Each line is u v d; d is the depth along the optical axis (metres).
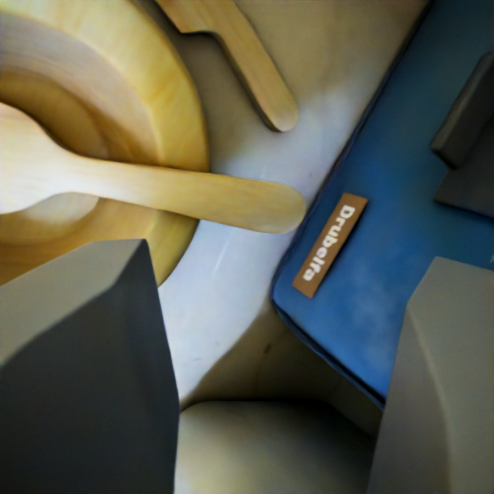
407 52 0.198
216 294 0.203
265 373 0.236
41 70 0.127
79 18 0.111
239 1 0.163
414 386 0.053
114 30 0.115
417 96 0.179
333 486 0.177
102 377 0.069
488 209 0.129
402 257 0.156
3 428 0.050
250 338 0.222
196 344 0.207
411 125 0.173
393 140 0.179
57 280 0.070
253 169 0.190
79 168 0.125
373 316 0.158
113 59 0.118
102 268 0.074
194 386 0.215
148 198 0.130
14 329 0.056
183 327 0.200
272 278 0.211
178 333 0.200
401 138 0.175
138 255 0.084
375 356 0.151
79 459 0.066
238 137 0.181
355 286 0.170
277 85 0.174
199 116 0.134
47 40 0.114
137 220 0.140
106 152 0.146
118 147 0.142
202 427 0.196
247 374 0.229
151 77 0.124
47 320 0.057
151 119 0.127
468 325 0.055
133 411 0.080
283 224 0.136
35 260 0.139
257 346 0.226
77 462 0.066
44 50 0.118
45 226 0.145
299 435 0.210
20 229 0.142
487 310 0.059
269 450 0.189
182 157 0.135
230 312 0.210
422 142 0.165
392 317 0.150
